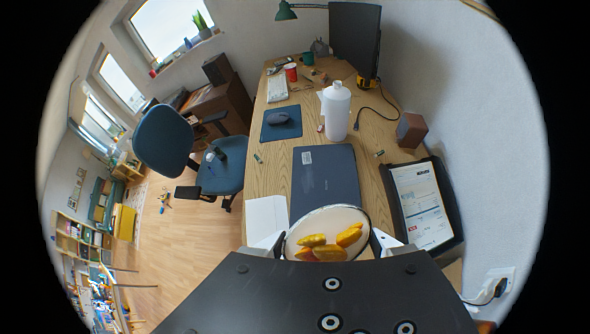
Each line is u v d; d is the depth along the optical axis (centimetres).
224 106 107.7
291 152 56.5
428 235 30.2
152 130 60.3
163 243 127.0
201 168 99.8
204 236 122.8
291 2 62.6
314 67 81.4
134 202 176.5
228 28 76.7
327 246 8.7
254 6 62.8
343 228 10.7
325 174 47.6
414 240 31.3
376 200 42.0
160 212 145.6
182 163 86.1
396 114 55.1
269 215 46.7
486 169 16.4
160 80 99.2
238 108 118.9
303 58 82.3
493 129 11.5
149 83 91.6
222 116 91.7
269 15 72.4
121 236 112.0
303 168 50.2
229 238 117.9
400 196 39.1
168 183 168.5
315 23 80.7
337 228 10.8
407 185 39.3
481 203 18.2
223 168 94.3
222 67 93.1
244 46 96.1
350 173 45.9
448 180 31.6
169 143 74.1
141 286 75.5
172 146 76.5
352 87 68.3
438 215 32.3
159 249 124.1
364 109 59.5
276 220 45.6
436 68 26.6
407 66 42.3
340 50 59.7
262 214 47.3
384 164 44.6
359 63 47.6
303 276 5.3
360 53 43.5
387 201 41.0
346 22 40.9
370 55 37.9
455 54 14.9
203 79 117.6
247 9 64.2
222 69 93.6
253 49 100.4
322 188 45.8
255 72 123.1
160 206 153.8
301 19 77.5
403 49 38.9
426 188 37.4
